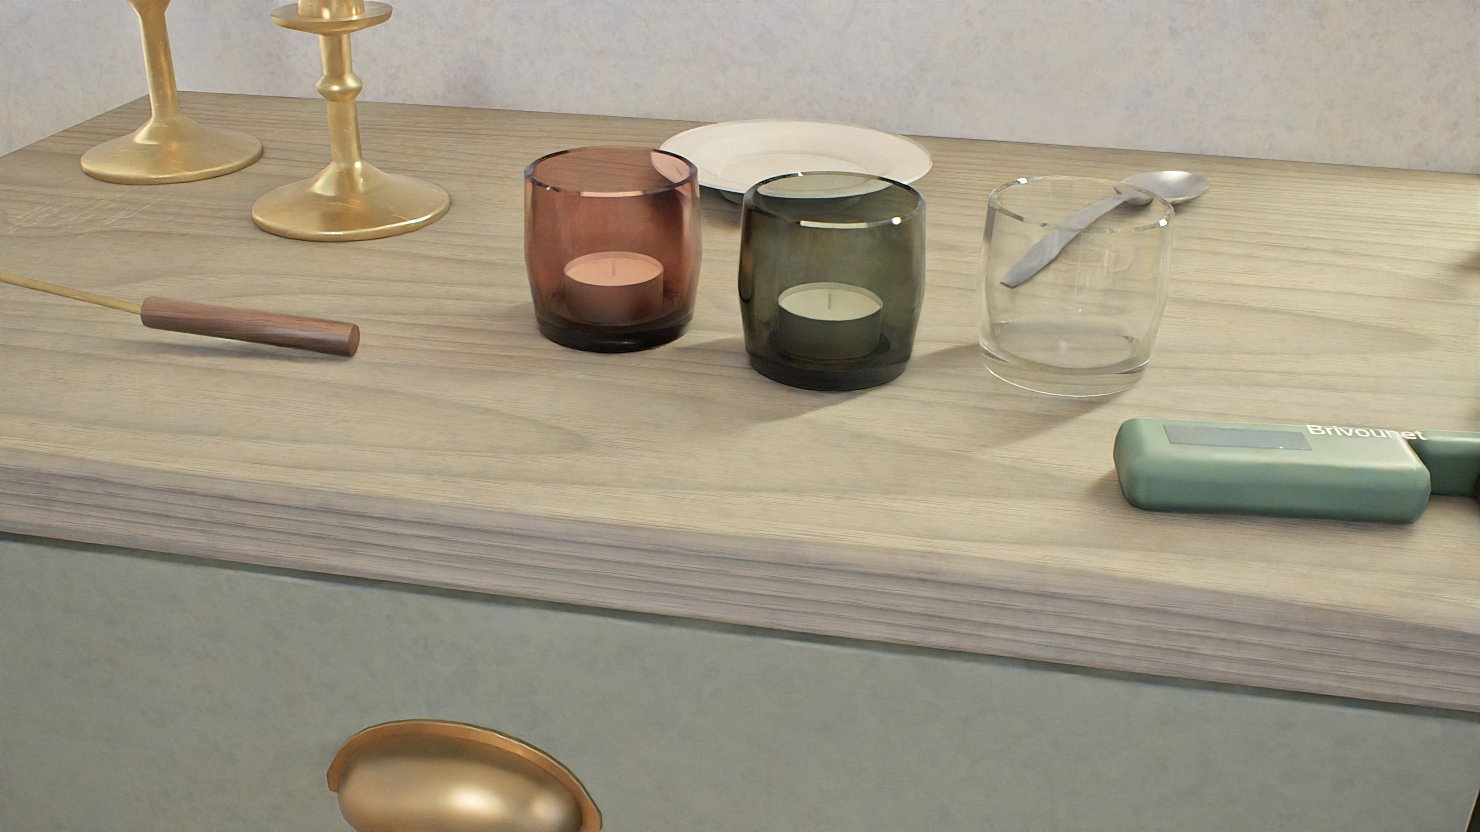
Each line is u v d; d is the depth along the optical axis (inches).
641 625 18.15
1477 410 19.46
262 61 34.57
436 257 24.37
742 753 18.73
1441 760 16.76
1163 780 17.64
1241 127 30.83
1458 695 15.24
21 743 21.38
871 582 16.04
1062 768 17.85
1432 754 16.74
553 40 32.95
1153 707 17.20
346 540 17.22
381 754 19.49
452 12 33.12
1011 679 17.42
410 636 18.96
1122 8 30.24
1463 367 20.77
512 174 28.83
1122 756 17.60
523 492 17.06
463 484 17.21
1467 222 26.96
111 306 20.68
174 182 28.02
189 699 20.27
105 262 23.98
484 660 18.89
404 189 26.31
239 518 17.40
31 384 19.60
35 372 19.95
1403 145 30.32
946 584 15.87
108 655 20.21
